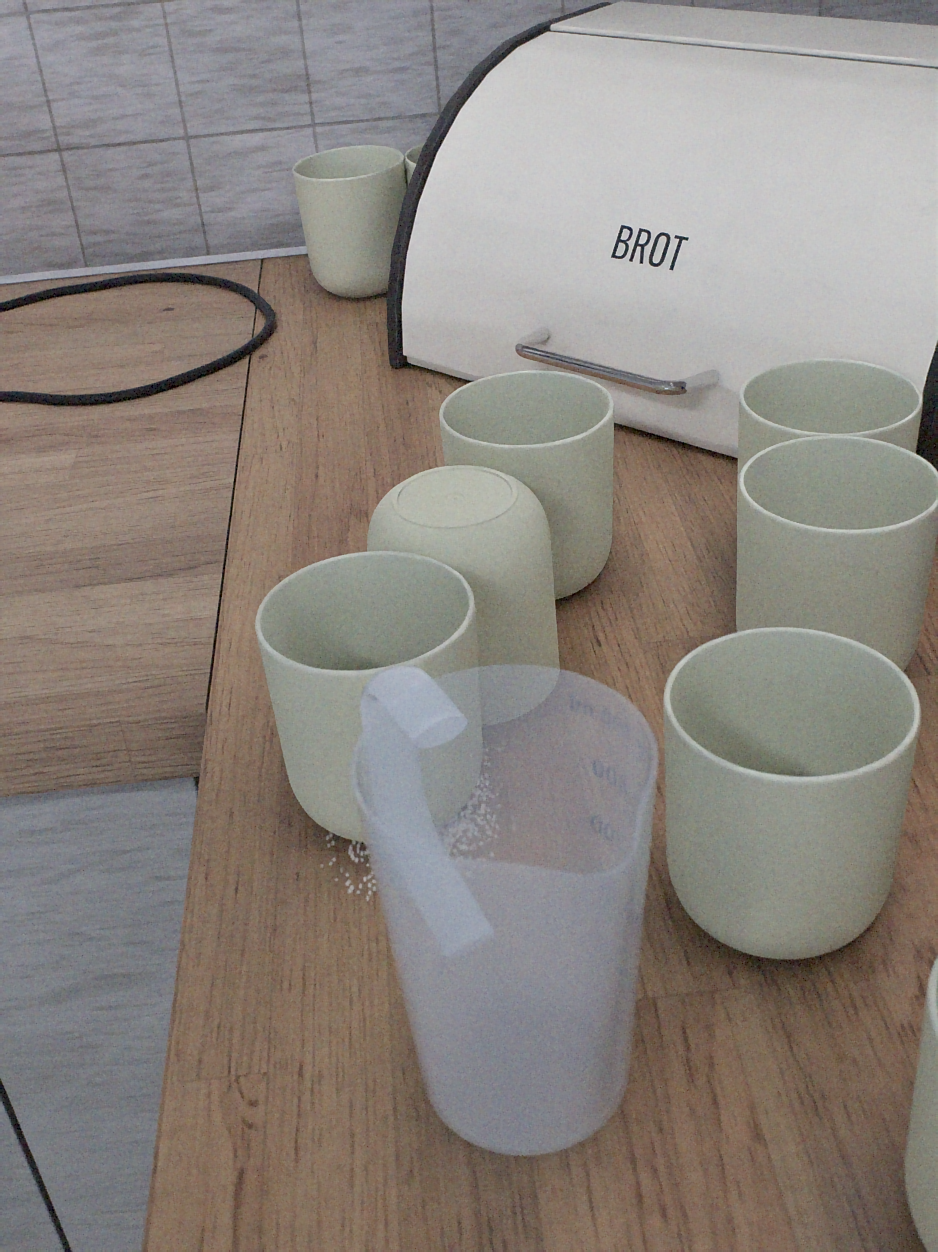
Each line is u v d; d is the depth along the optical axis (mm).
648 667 632
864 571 549
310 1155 434
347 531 755
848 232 722
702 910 476
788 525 548
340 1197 421
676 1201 412
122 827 719
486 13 1045
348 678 485
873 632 568
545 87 868
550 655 610
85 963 773
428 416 867
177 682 650
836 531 540
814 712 502
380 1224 412
